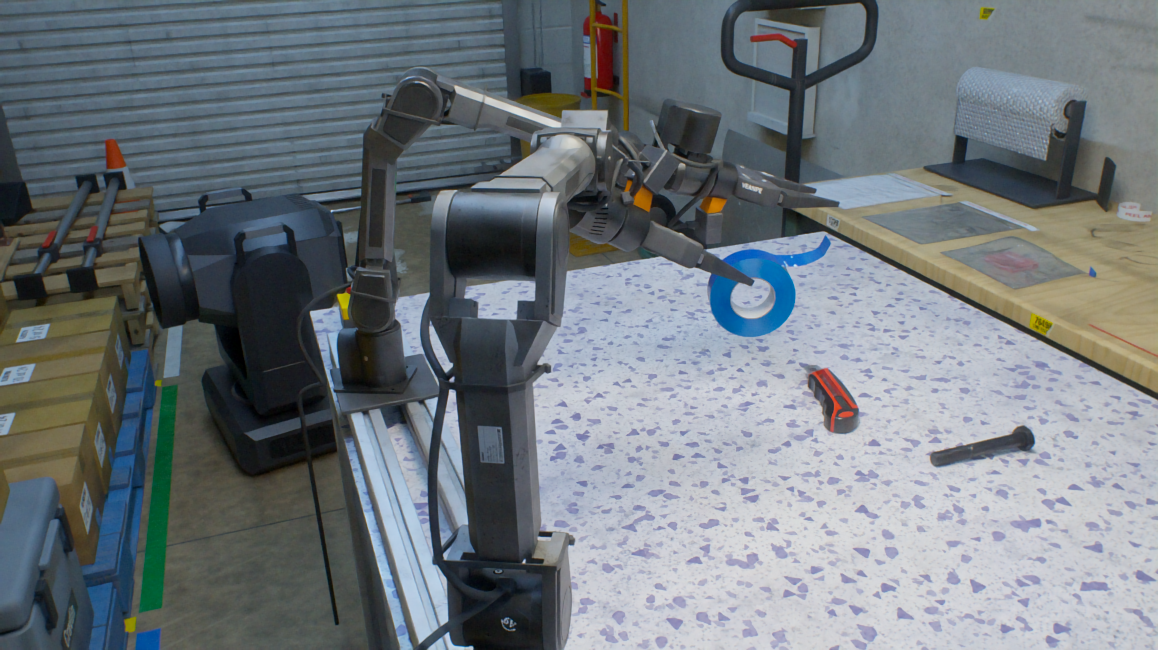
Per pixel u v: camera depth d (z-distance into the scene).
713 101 3.845
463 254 0.624
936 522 1.083
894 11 2.712
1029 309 1.577
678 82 4.123
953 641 0.911
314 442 2.709
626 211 0.973
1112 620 0.929
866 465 1.195
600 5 4.548
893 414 1.309
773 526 1.087
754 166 3.572
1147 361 1.388
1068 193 2.089
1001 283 1.680
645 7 4.322
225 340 2.891
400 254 4.355
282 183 5.053
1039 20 2.232
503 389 0.616
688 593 0.987
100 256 3.309
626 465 1.215
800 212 2.198
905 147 2.763
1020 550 1.032
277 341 2.549
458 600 0.694
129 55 4.581
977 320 1.584
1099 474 1.159
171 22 4.594
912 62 2.675
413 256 4.324
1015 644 0.904
